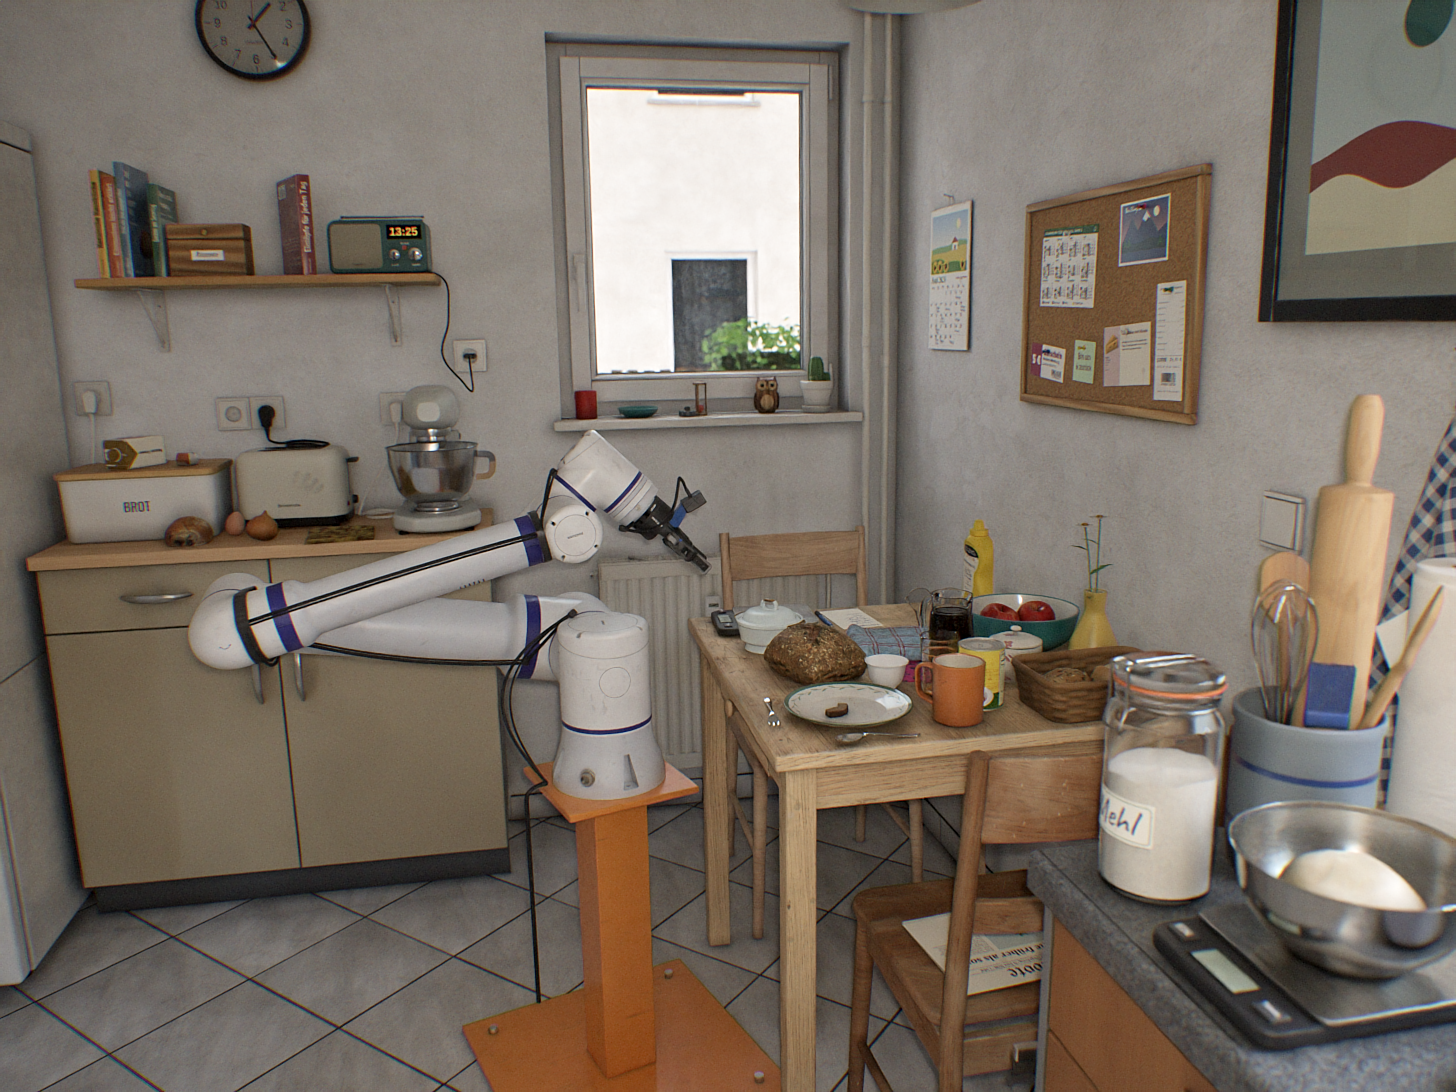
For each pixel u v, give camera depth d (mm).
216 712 2507
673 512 2044
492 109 2728
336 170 2684
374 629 1893
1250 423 1602
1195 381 1714
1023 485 2340
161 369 2692
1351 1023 753
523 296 2831
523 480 2922
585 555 1843
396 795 2629
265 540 2500
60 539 2577
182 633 2459
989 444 2497
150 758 2497
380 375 2798
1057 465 2188
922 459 2914
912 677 1923
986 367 2489
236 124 2620
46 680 2457
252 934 2513
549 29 2718
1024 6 2207
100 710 2455
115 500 2481
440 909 2618
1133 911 942
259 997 2271
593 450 1973
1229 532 1664
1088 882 994
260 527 2467
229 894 2656
